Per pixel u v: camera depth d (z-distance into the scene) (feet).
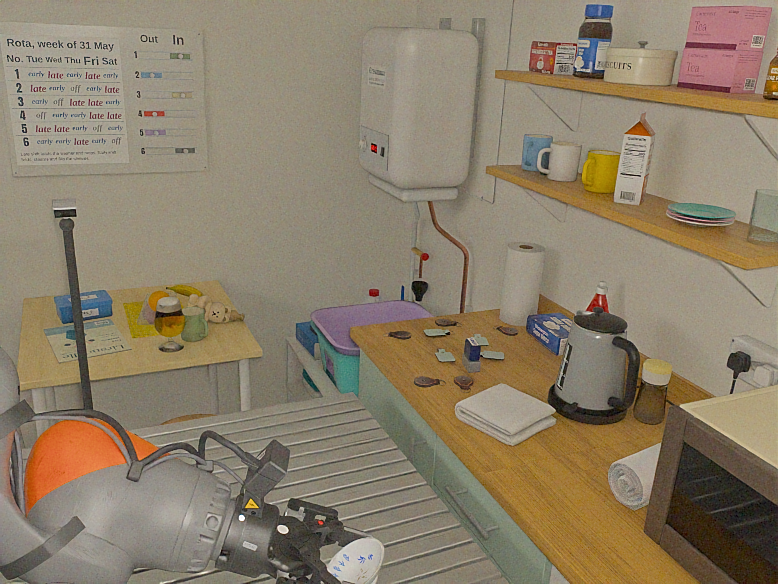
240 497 2.419
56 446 2.230
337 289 10.071
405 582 3.962
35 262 8.363
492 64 7.627
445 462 5.290
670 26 5.330
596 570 3.753
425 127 7.599
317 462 4.986
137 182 8.507
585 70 5.556
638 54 4.924
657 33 5.454
